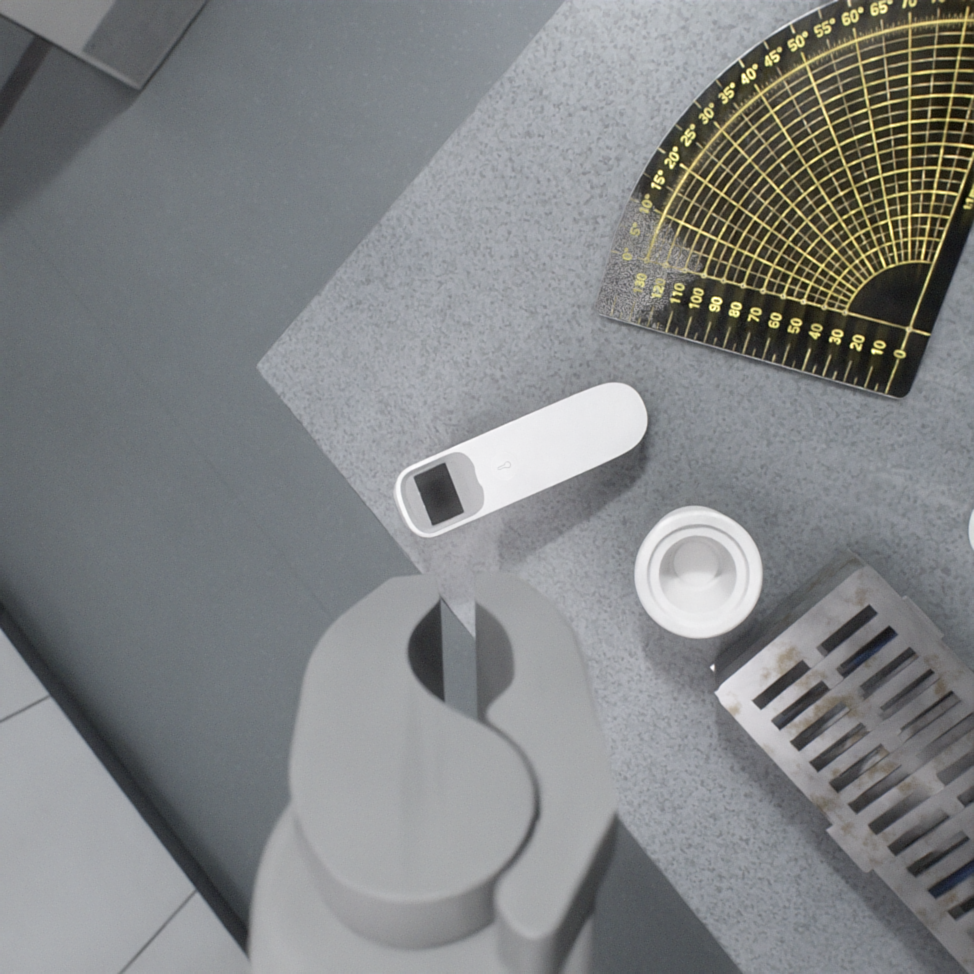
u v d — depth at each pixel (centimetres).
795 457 36.3
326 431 42.7
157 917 143.5
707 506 37.7
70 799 145.6
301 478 146.1
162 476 154.6
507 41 125.1
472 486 36.7
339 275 41.2
